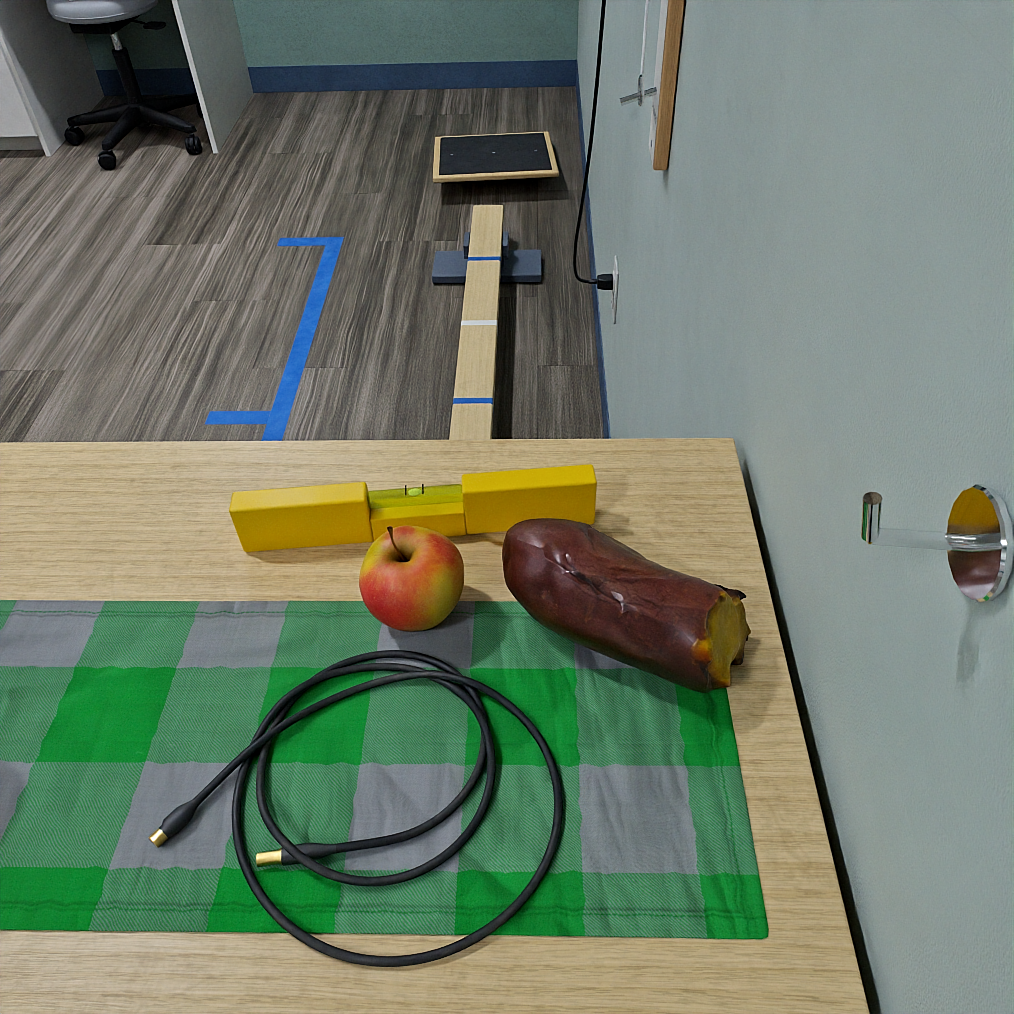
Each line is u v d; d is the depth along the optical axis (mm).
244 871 419
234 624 527
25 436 2075
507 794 447
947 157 323
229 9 3260
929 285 338
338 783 454
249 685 497
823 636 467
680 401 939
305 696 491
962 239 312
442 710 482
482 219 2516
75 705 491
